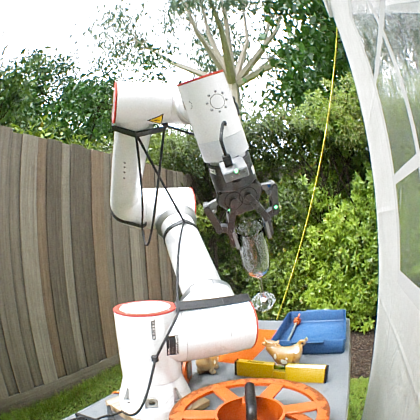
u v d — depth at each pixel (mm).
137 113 520
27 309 1539
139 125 549
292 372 593
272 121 3048
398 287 638
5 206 1483
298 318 998
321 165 2954
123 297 2339
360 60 804
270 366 622
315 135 3053
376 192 1034
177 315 511
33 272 1616
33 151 1689
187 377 637
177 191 885
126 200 762
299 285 2702
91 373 1878
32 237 1643
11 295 1443
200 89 440
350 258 2619
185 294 608
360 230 2372
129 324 485
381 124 718
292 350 661
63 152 1936
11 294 1444
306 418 419
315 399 387
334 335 825
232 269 3420
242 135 486
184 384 516
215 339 517
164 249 2950
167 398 471
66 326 1776
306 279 2677
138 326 482
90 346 1931
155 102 519
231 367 719
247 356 782
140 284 2557
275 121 3044
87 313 1968
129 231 2508
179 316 523
